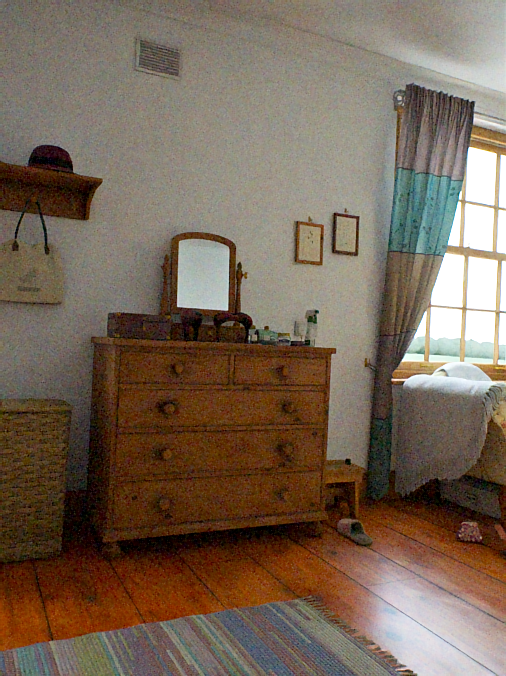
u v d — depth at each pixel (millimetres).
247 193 3168
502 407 2992
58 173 2522
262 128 3202
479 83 3731
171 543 2619
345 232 3420
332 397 3416
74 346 2792
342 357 3443
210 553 2519
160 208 2963
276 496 2703
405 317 3519
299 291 3313
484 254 4062
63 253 2765
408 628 1930
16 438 2309
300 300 3317
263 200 3210
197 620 1906
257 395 2655
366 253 3506
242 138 3152
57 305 2757
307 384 2766
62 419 2384
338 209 3418
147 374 2437
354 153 3461
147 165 2932
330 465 3179
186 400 2511
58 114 2748
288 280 3282
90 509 2669
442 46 3299
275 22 3127
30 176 2554
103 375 2566
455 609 2088
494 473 3096
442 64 3506
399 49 3354
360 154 3479
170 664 1640
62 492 2428
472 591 2251
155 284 2957
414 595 2190
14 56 2664
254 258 3191
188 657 1681
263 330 3094
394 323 3448
